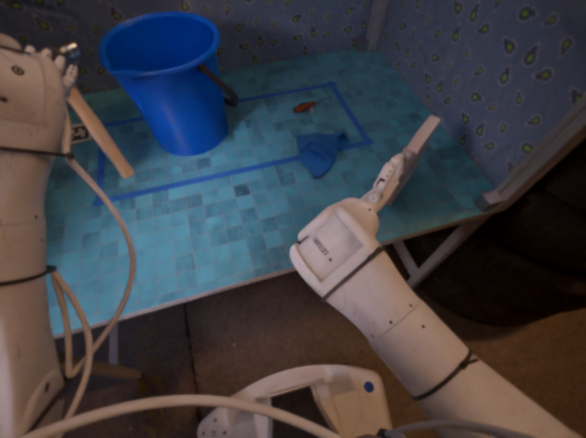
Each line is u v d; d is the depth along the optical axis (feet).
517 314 3.680
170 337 4.231
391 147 2.810
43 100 0.830
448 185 2.561
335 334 4.240
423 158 2.732
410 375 0.993
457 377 0.934
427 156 2.745
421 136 2.006
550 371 3.973
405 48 3.207
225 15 3.034
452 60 2.643
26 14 2.584
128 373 3.597
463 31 2.461
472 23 2.363
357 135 2.900
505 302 3.504
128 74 1.987
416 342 0.991
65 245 2.269
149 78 2.052
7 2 2.488
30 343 0.859
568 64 1.809
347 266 1.116
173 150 2.712
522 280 3.076
